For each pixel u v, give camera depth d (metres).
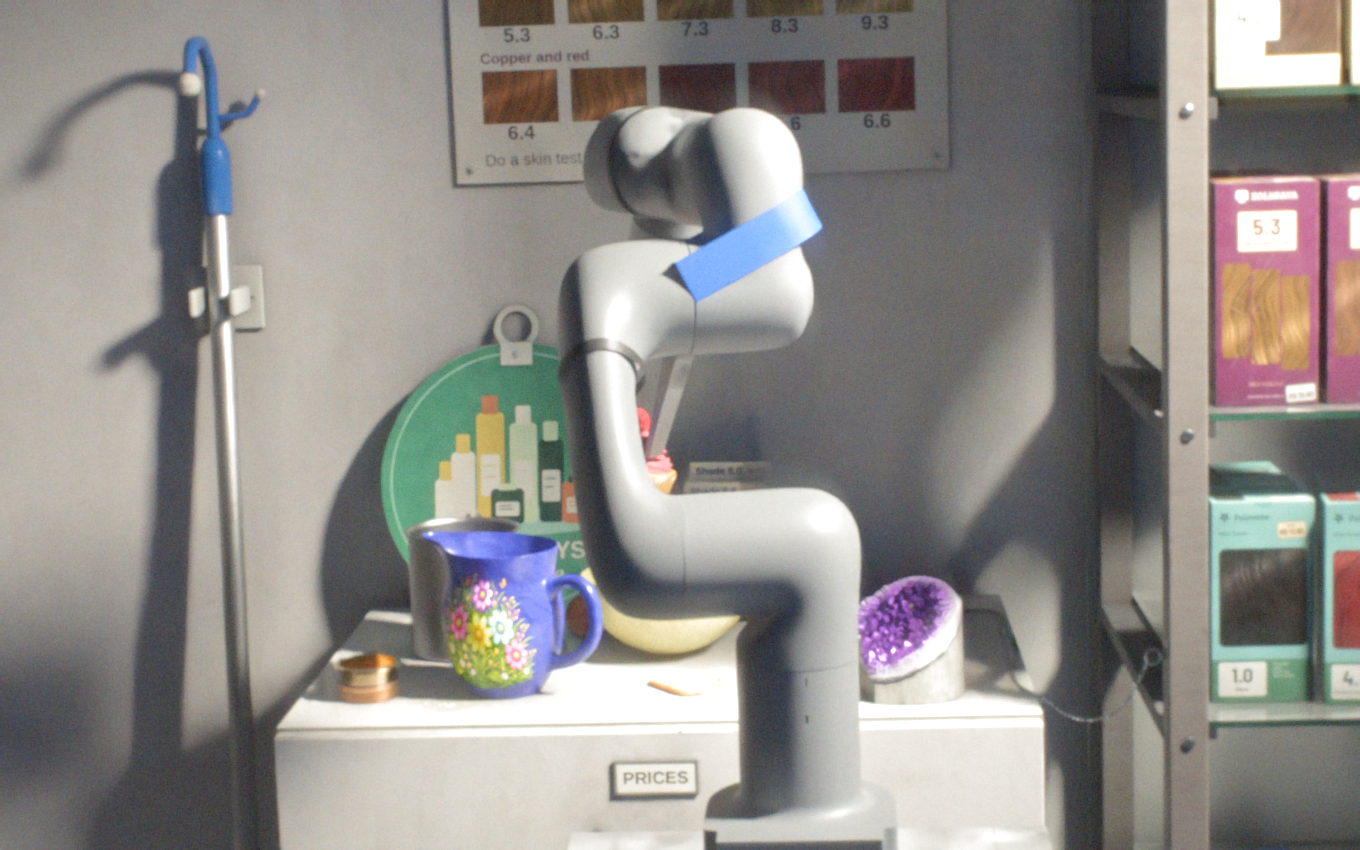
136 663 2.286
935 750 1.797
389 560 2.258
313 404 2.239
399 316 2.222
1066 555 2.224
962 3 2.153
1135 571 2.210
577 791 1.816
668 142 1.692
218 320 2.189
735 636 2.083
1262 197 1.736
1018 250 2.183
